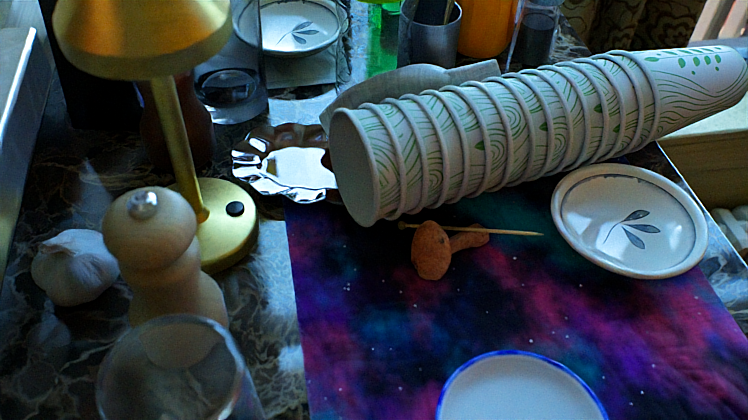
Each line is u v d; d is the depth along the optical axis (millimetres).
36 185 485
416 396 376
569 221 456
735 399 381
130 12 301
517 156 435
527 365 378
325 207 476
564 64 477
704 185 1215
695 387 386
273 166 495
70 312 410
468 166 418
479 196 489
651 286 436
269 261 442
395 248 452
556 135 442
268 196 467
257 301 420
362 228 464
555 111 441
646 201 472
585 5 910
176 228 317
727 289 438
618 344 404
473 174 427
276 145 507
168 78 362
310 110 555
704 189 1224
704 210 488
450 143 413
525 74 467
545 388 373
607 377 388
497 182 450
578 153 463
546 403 368
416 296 425
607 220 465
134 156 510
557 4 560
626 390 383
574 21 933
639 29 1038
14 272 430
